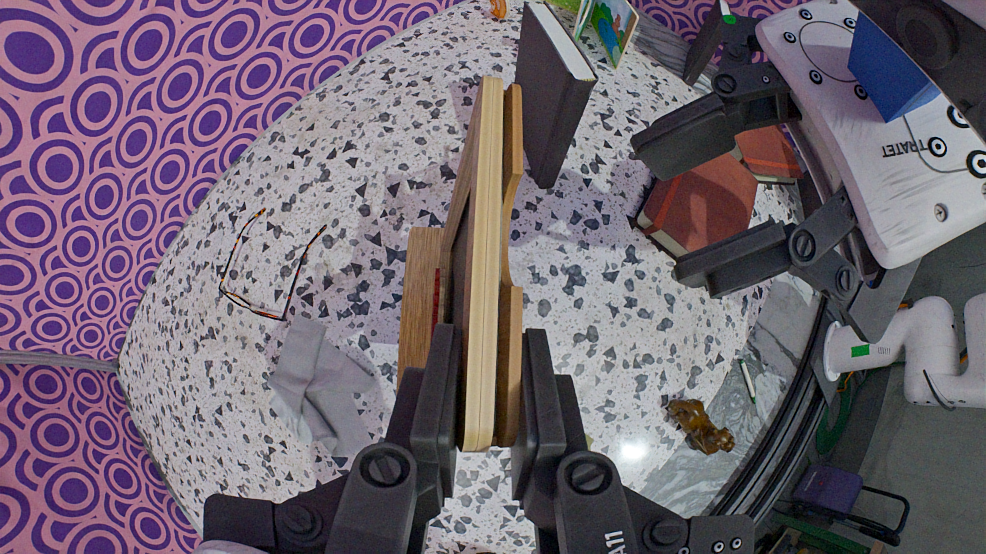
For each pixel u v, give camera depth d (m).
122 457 0.233
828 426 1.081
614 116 0.529
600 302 0.446
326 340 0.422
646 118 0.533
